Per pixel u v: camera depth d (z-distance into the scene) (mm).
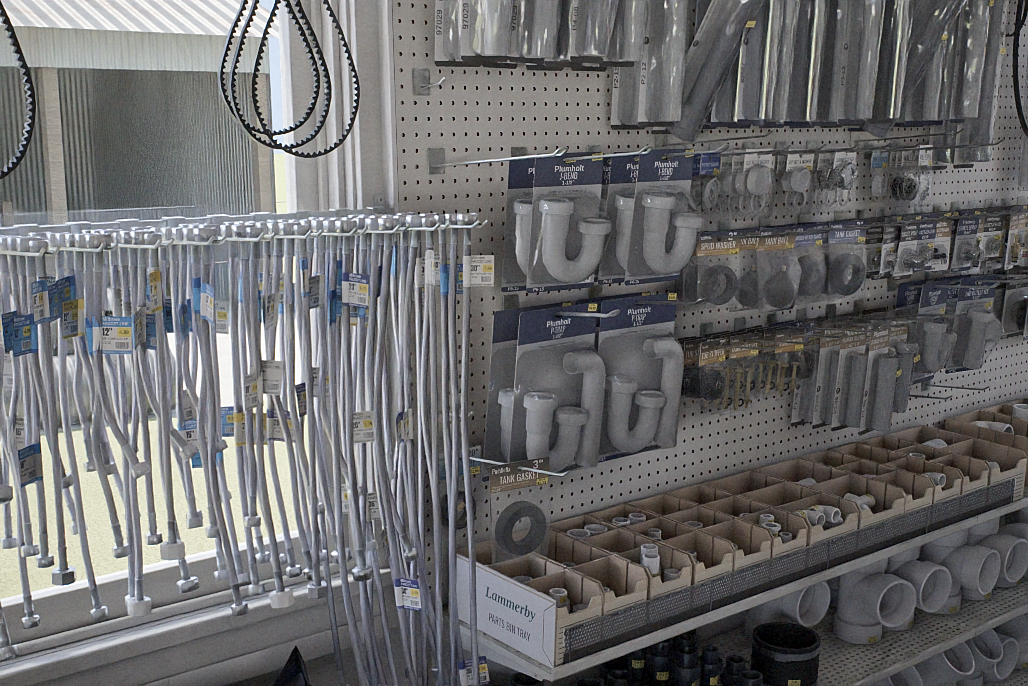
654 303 2259
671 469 2572
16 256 1535
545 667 2039
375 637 1973
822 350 2715
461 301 2188
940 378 3167
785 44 2456
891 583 2651
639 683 2433
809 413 2778
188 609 1981
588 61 2150
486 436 2196
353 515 1818
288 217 1951
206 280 1626
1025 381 3433
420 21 2077
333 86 2063
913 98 2821
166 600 1980
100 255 1530
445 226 1820
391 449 1980
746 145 2614
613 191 2243
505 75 2200
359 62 2043
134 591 1748
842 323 2699
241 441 1767
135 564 1716
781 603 2671
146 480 1671
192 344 1840
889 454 2876
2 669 1778
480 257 1897
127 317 1556
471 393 2223
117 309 1683
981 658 2979
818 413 2754
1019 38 3240
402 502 2078
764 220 2674
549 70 2246
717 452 2657
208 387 1655
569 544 2285
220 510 1679
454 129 2142
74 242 1566
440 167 2129
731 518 2411
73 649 1844
